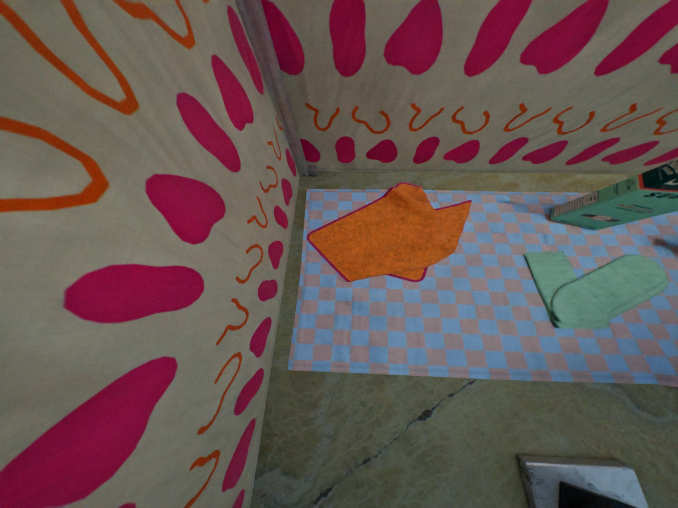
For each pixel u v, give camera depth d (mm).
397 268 308
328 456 238
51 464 66
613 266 316
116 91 80
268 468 234
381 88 237
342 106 262
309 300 307
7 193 55
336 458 237
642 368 265
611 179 386
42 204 62
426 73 220
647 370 264
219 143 146
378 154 353
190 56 117
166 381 109
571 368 267
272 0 167
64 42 65
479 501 221
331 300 307
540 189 380
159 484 107
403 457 236
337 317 297
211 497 152
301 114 276
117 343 84
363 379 267
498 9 169
